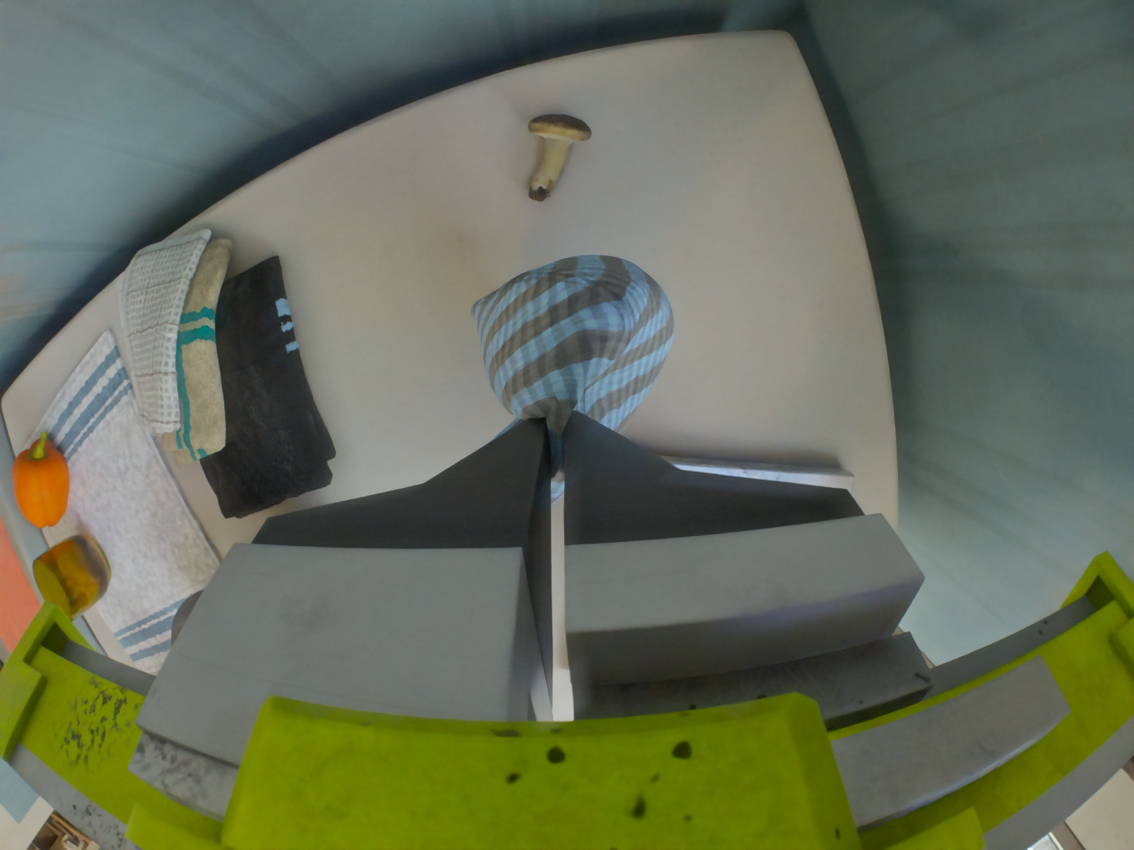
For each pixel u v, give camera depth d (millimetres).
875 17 229
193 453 289
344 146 277
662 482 65
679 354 319
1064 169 143
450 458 332
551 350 106
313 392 318
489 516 58
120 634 374
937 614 403
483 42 310
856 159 355
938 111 227
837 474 326
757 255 303
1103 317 152
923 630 434
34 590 337
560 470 103
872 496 349
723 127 281
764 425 332
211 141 278
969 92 189
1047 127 141
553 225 297
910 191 302
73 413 309
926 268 321
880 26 231
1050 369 211
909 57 224
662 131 282
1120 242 121
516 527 56
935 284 316
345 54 257
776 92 273
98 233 286
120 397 308
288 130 329
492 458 80
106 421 313
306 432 294
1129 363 138
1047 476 229
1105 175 114
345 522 57
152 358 258
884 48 242
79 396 306
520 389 110
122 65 134
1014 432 262
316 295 302
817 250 302
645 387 156
